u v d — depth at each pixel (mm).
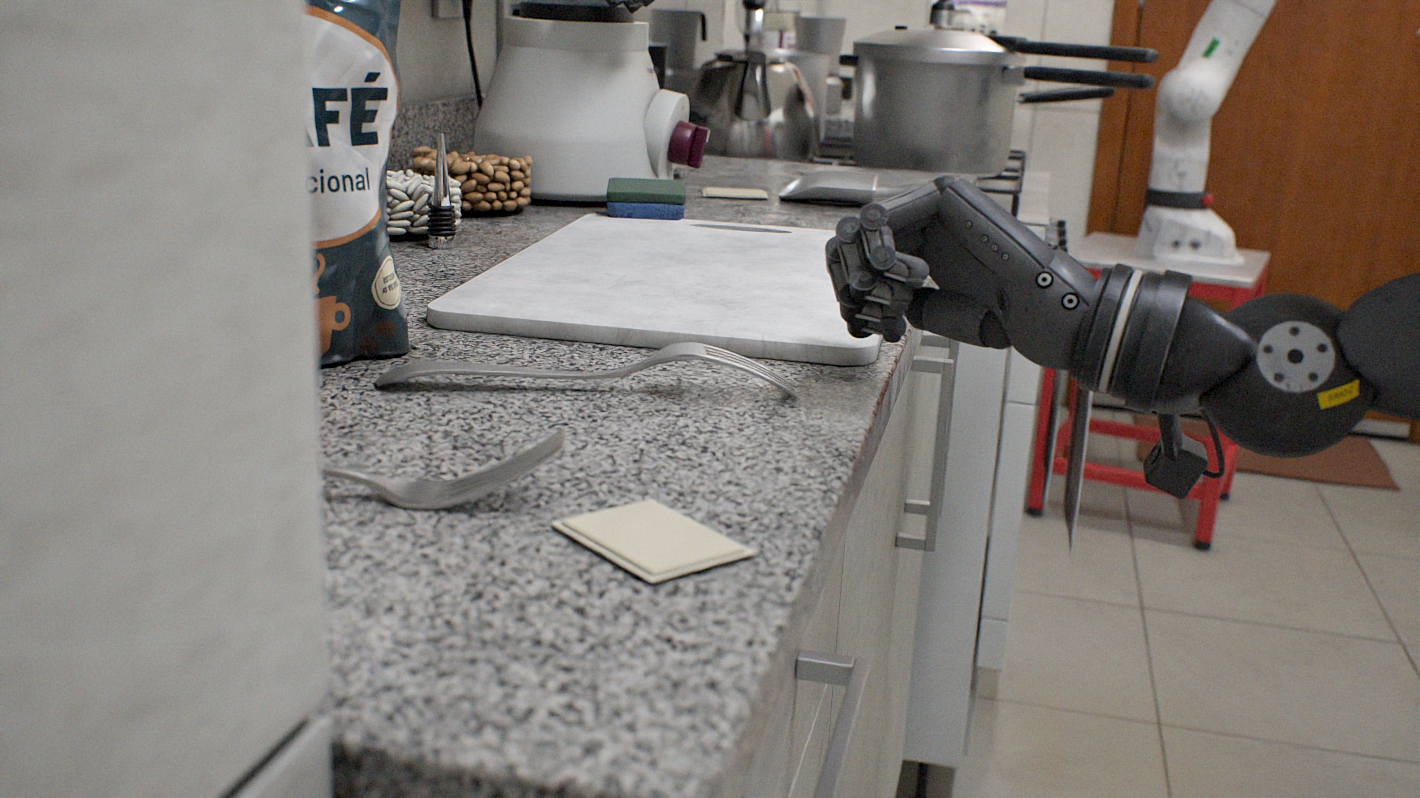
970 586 1794
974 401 1729
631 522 513
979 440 1741
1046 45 1652
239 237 296
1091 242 3083
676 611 452
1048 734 2146
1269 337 595
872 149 1741
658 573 472
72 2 237
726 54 1802
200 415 289
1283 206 3634
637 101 1252
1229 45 2790
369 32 672
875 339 774
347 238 682
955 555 1788
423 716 381
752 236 1076
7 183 227
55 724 254
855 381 730
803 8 3571
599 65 1232
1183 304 612
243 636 315
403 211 1037
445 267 965
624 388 698
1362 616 2623
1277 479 3374
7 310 230
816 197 1326
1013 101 1742
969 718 1881
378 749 366
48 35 232
